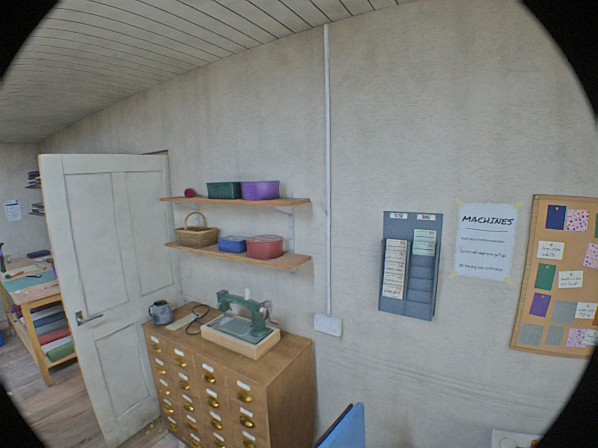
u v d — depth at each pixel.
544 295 0.934
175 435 1.877
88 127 2.623
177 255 2.154
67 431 1.805
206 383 1.459
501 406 1.080
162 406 1.837
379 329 1.340
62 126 2.895
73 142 2.890
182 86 1.777
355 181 1.276
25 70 1.295
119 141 2.318
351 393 1.493
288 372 1.361
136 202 1.848
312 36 1.254
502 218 0.989
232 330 1.521
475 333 1.106
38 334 2.749
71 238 1.496
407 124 1.114
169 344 1.591
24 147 3.514
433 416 1.259
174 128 1.888
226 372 1.340
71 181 1.484
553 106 0.829
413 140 1.113
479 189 1.016
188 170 1.881
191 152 1.834
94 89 1.854
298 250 1.513
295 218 1.487
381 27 1.088
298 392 1.470
